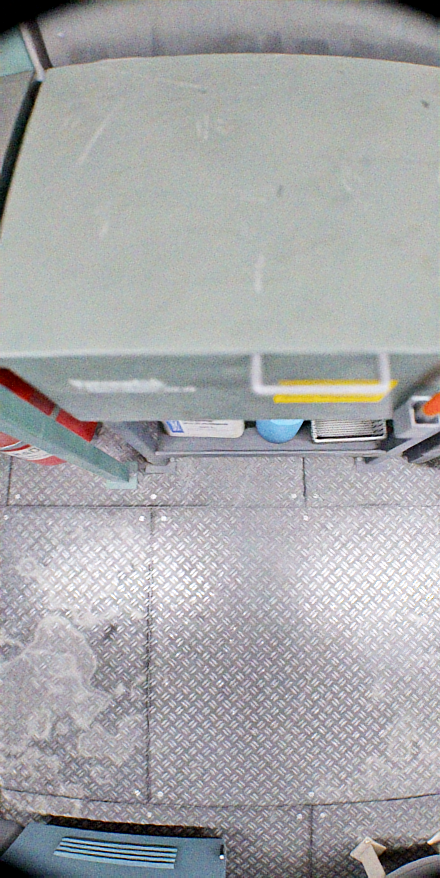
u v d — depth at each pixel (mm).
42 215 489
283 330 450
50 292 464
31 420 694
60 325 455
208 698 1194
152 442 1121
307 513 1310
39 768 1146
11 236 483
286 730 1171
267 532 1298
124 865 885
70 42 546
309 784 1134
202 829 1106
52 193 497
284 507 1320
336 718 1176
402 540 1288
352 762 1146
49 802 1122
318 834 1098
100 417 708
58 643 1230
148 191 494
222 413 687
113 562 1283
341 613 1243
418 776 1131
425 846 1075
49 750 1159
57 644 1230
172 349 447
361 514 1307
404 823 1098
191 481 1335
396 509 1309
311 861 1077
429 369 505
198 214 485
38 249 478
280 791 1131
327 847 1087
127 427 871
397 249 472
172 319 455
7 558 1287
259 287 462
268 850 1089
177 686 1202
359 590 1257
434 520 1300
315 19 523
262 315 454
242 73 543
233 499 1321
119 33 541
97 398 610
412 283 462
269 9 510
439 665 1204
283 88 535
